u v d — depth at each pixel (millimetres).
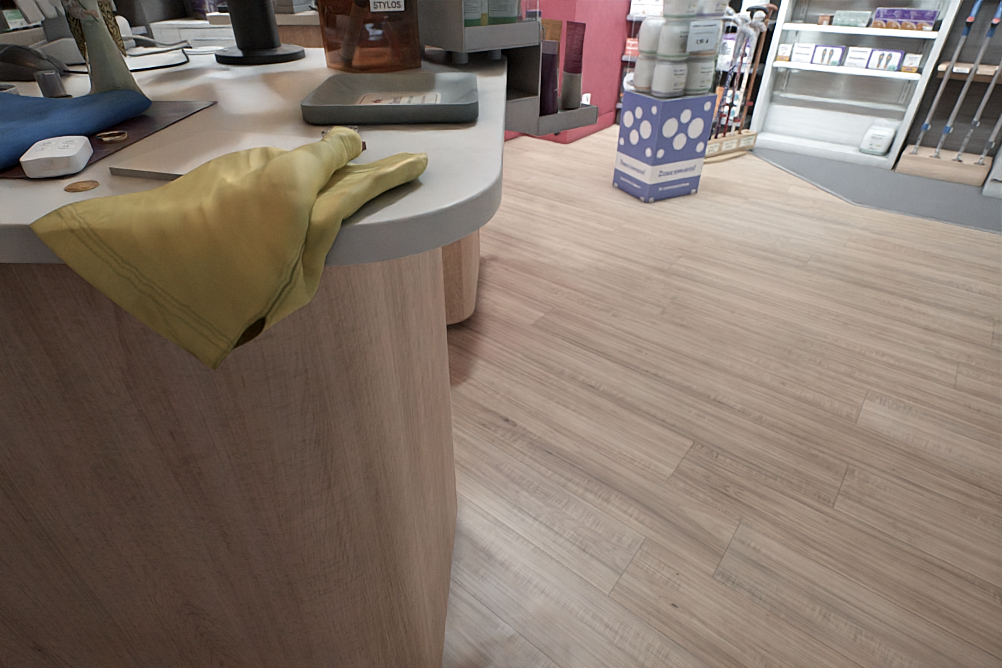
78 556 515
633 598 1174
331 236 295
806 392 1725
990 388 1738
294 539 501
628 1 3990
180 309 300
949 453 1512
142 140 441
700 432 1582
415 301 678
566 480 1439
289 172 302
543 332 2007
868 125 3639
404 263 603
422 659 799
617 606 1160
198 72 703
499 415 1644
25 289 349
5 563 525
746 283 2301
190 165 370
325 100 510
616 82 4268
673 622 1131
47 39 738
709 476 1448
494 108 530
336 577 553
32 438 426
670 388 1744
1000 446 1533
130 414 408
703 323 2052
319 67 732
